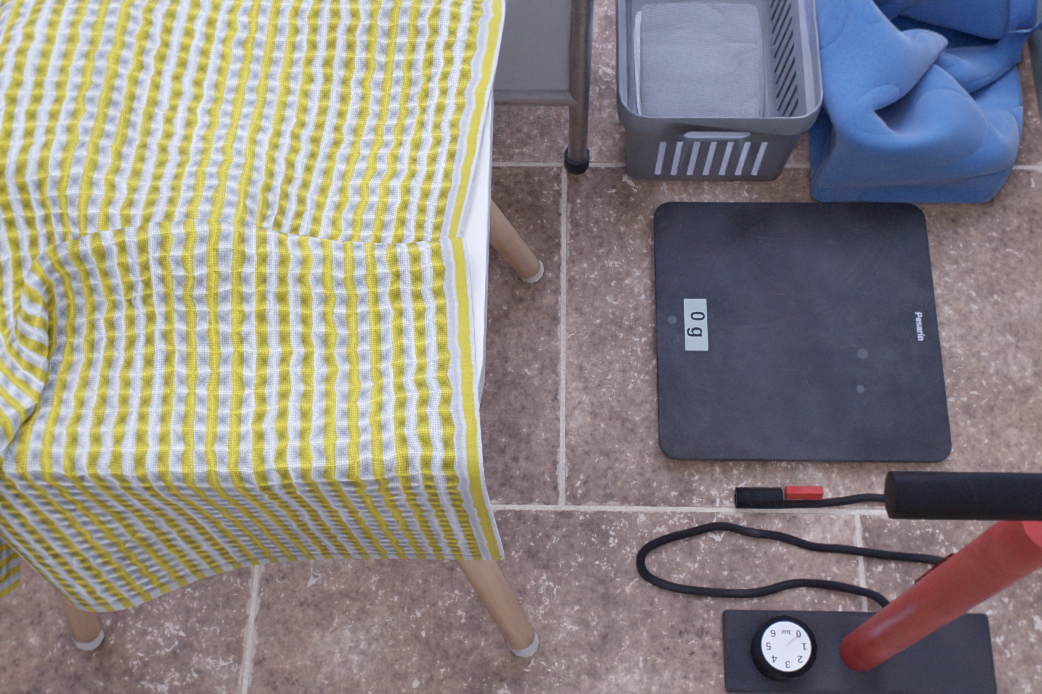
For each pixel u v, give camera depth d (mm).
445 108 602
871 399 1299
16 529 582
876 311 1336
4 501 558
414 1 622
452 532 617
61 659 1238
